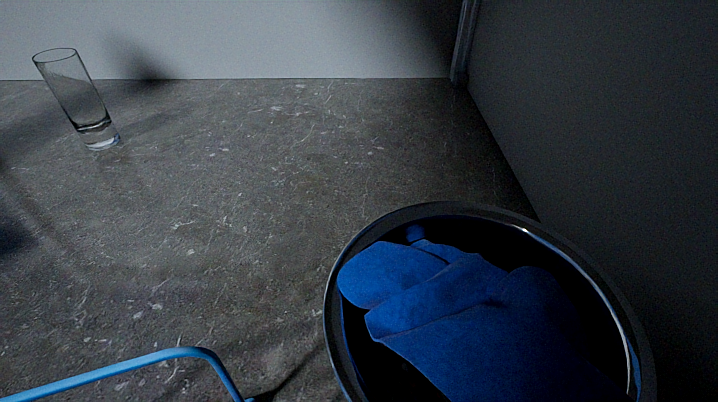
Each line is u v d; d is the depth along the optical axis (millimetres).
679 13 300
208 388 354
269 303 424
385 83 861
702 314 284
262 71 864
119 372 220
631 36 351
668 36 311
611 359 290
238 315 412
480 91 758
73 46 812
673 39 306
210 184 582
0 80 858
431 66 869
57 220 520
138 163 622
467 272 317
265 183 585
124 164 620
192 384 357
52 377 361
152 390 352
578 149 436
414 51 843
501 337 248
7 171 603
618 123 370
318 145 666
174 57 835
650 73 330
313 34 811
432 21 800
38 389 210
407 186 582
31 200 551
